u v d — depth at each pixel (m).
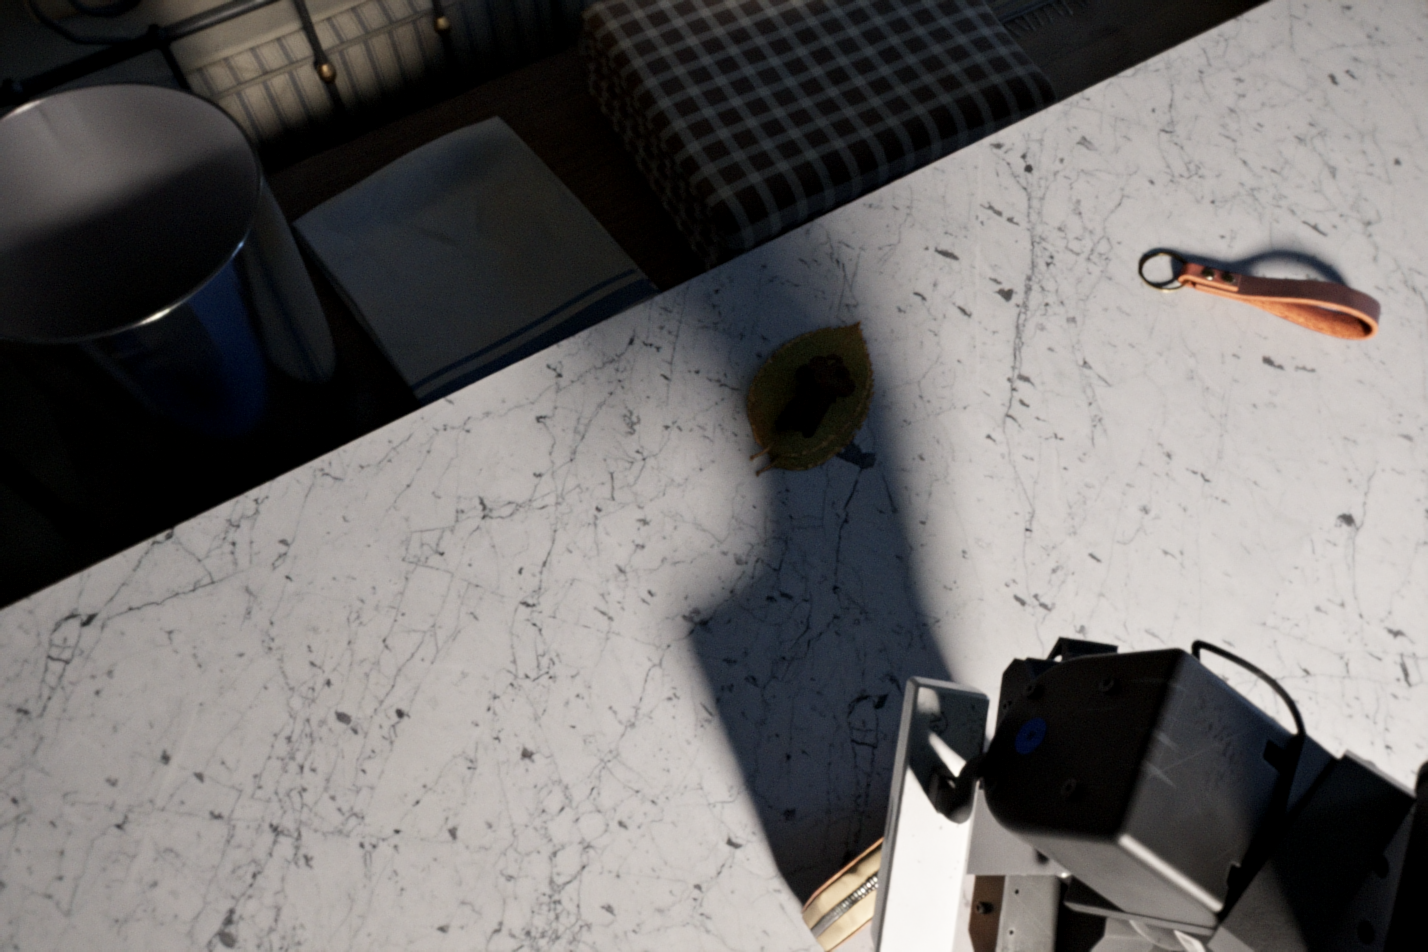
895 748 0.569
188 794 0.553
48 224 0.858
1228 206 0.736
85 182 0.860
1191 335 0.688
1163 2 2.098
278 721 0.571
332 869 0.538
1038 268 0.711
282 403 0.868
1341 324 0.690
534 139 1.179
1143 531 0.627
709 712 0.576
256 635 0.592
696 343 0.681
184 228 0.932
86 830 0.545
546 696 0.579
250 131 1.253
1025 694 0.356
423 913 0.530
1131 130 0.766
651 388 0.666
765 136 1.032
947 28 1.101
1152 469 0.645
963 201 0.735
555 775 0.560
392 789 0.556
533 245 1.106
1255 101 0.781
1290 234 0.726
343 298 1.074
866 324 0.689
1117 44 2.045
